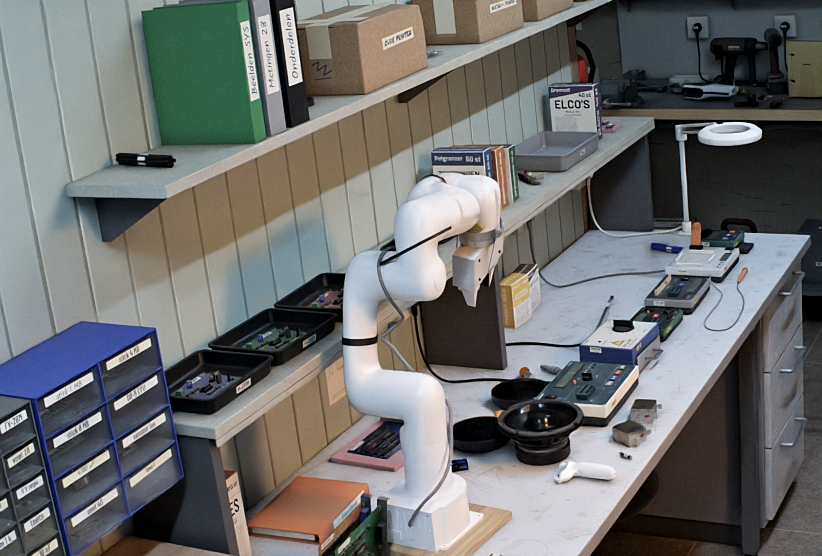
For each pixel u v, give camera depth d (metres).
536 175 3.219
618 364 2.873
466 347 3.069
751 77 5.260
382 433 2.760
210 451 2.101
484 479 2.544
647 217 3.895
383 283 2.251
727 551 3.634
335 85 2.500
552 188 3.194
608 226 3.961
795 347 3.691
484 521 2.356
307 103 2.300
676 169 5.698
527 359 3.090
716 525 3.665
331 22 2.495
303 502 2.488
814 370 4.715
